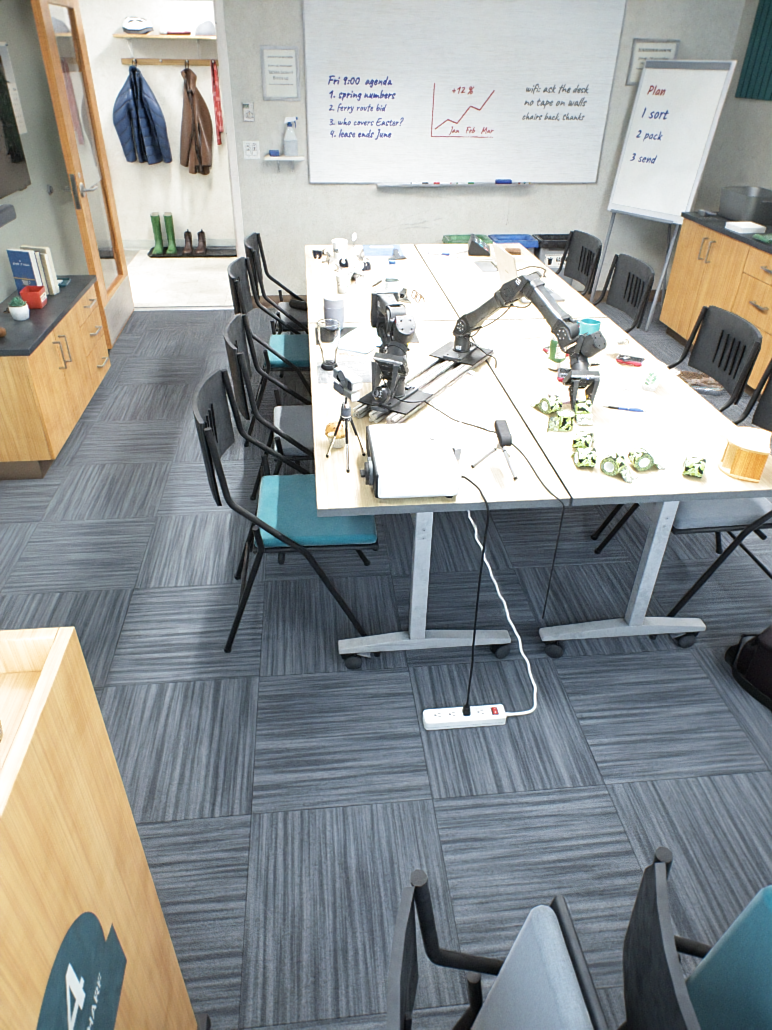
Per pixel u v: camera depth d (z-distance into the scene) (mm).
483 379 2544
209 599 2616
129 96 6329
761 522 2251
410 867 1762
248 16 4580
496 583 2709
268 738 2088
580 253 4148
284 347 3562
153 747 2055
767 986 923
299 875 1741
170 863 1762
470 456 2050
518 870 1760
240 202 5183
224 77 4742
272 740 2082
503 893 1710
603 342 2220
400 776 1984
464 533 3003
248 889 1710
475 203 5367
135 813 1876
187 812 1881
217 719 2145
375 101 4910
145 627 2484
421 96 4922
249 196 5177
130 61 6336
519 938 947
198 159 6712
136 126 6488
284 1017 1483
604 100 5054
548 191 5373
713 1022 1019
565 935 892
